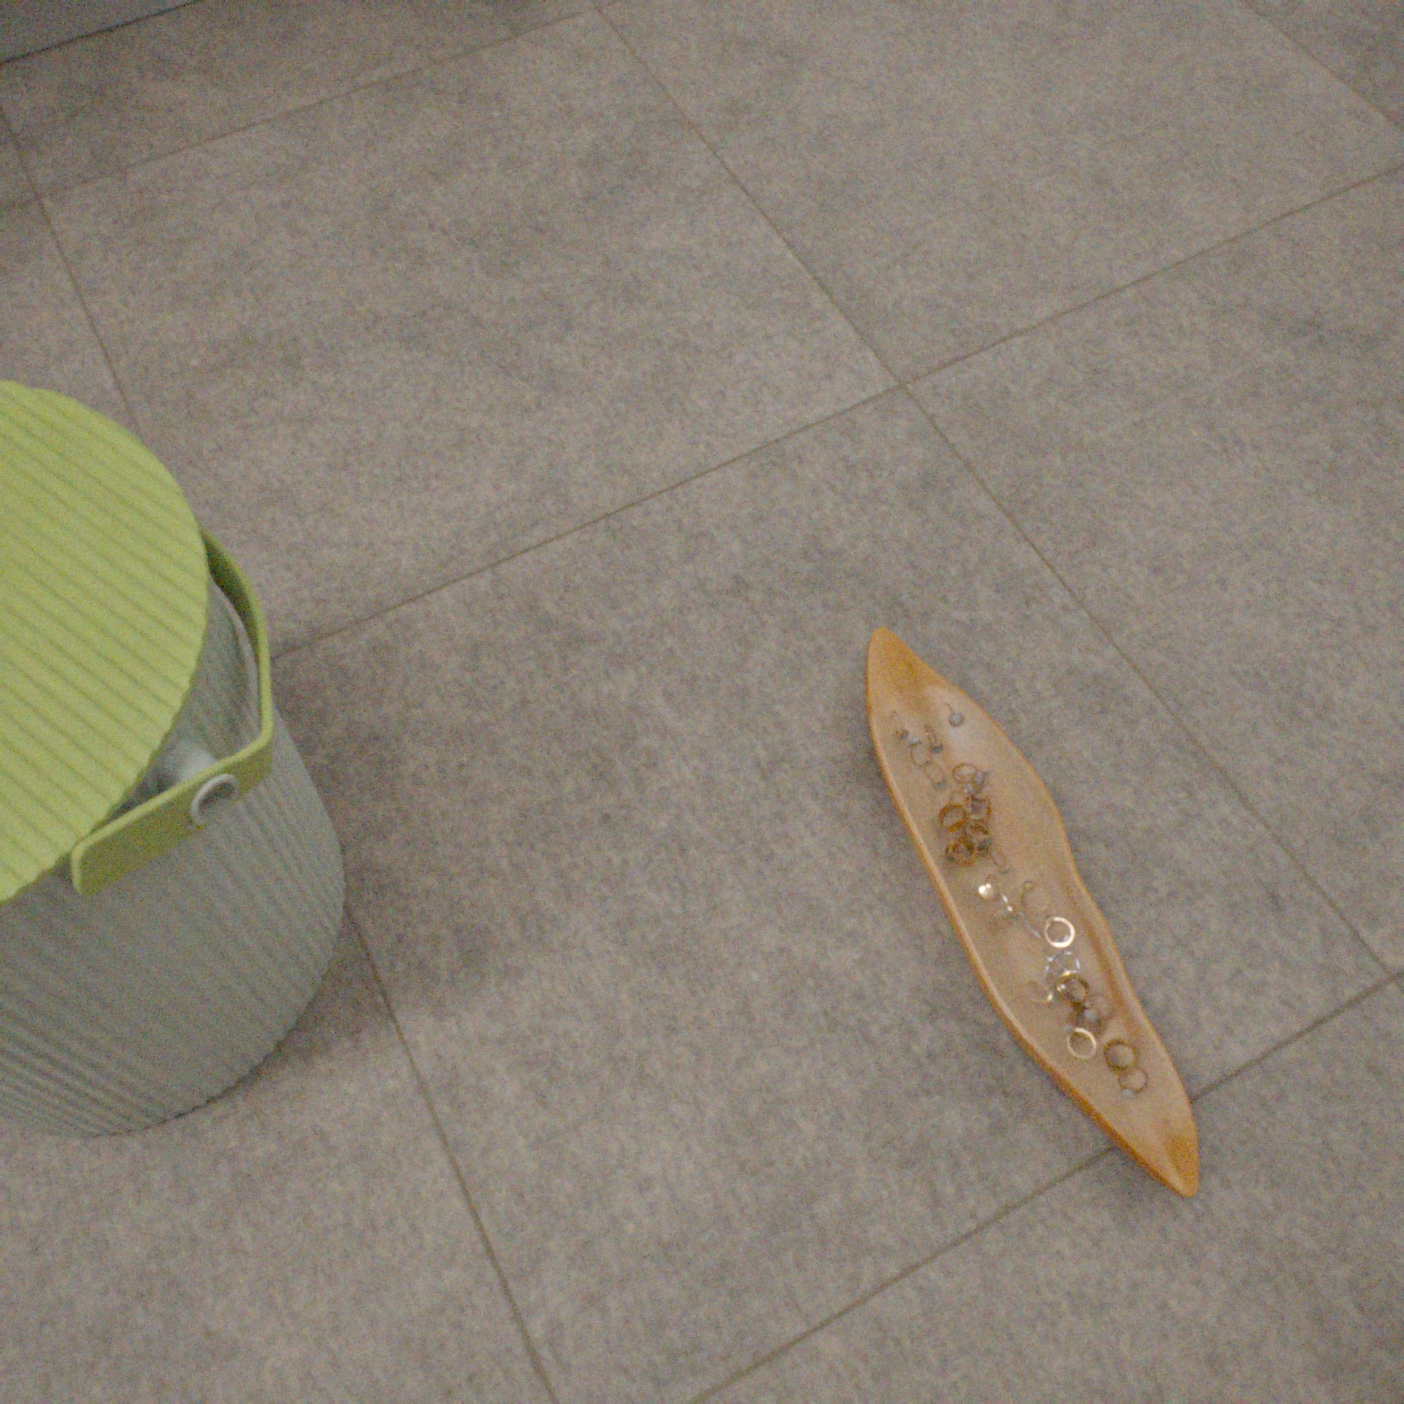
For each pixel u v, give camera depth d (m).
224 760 0.644
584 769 1.017
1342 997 0.923
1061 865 0.940
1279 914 0.953
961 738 0.999
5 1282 0.846
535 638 1.077
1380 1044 0.907
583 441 1.178
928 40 1.442
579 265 1.284
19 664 0.643
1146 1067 0.877
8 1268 0.850
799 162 1.351
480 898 0.967
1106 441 1.168
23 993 0.662
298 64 1.437
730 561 1.112
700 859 0.979
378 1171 0.875
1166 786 1.003
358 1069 0.908
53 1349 0.827
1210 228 1.294
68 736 0.622
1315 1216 0.854
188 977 0.760
